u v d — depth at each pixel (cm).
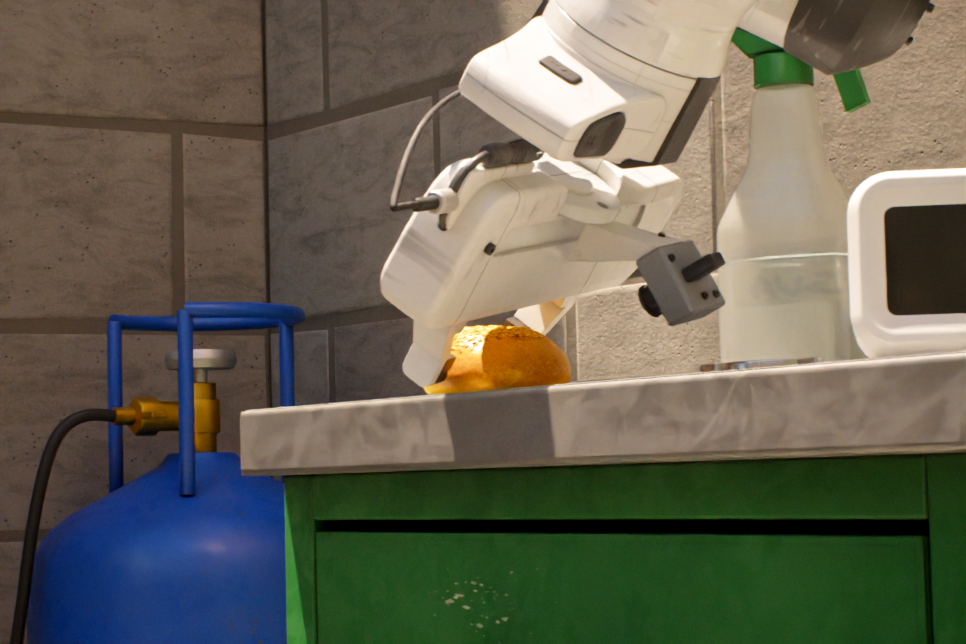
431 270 110.9
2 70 231.3
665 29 110.7
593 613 108.3
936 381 86.9
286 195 242.6
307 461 125.2
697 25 111.0
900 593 92.1
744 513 99.8
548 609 111.3
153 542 203.7
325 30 236.7
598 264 123.2
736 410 96.2
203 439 216.9
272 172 245.1
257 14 246.8
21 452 229.9
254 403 243.8
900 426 88.4
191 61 242.3
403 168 107.5
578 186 117.2
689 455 98.7
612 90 110.7
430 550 120.0
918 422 87.6
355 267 230.9
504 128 209.8
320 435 124.1
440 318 111.8
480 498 116.3
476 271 111.9
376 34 228.4
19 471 229.7
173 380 239.0
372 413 119.7
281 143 243.7
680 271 114.3
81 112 235.5
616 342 195.7
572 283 121.9
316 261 237.2
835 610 95.0
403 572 122.0
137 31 239.3
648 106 111.4
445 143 217.7
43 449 231.1
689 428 98.7
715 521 146.9
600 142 110.7
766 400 94.6
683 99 112.8
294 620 131.5
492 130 211.4
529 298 118.7
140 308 237.5
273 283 244.5
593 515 108.6
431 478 120.1
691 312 113.5
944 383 86.5
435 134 219.5
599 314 197.7
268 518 207.2
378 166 227.7
